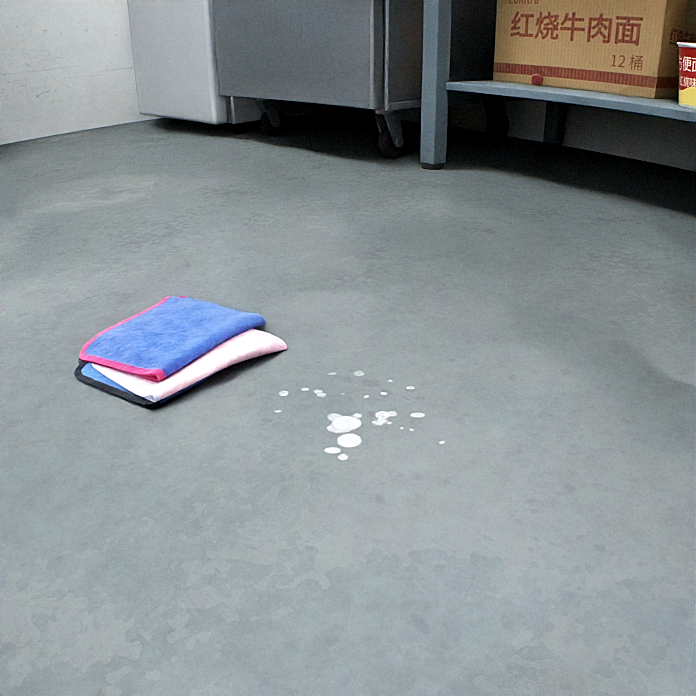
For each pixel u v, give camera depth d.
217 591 0.318
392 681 0.270
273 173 1.237
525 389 0.495
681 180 1.222
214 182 1.178
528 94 1.048
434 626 0.297
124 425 0.455
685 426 0.443
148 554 0.340
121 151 1.570
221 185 1.153
